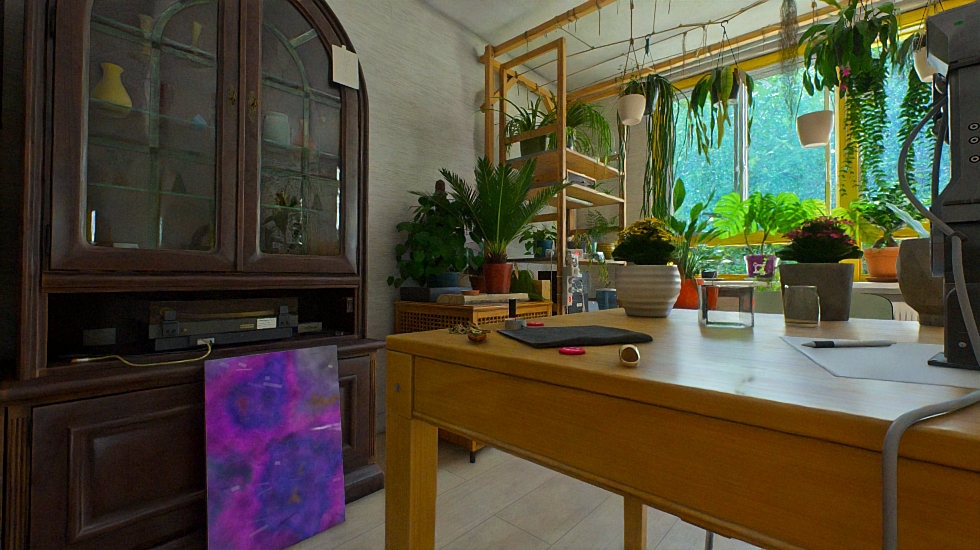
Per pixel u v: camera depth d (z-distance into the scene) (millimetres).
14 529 957
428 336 633
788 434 305
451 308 1965
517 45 2654
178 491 1181
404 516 605
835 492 287
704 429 343
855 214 2434
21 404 968
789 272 931
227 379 1227
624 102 2087
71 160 1079
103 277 1119
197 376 1221
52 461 994
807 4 2485
